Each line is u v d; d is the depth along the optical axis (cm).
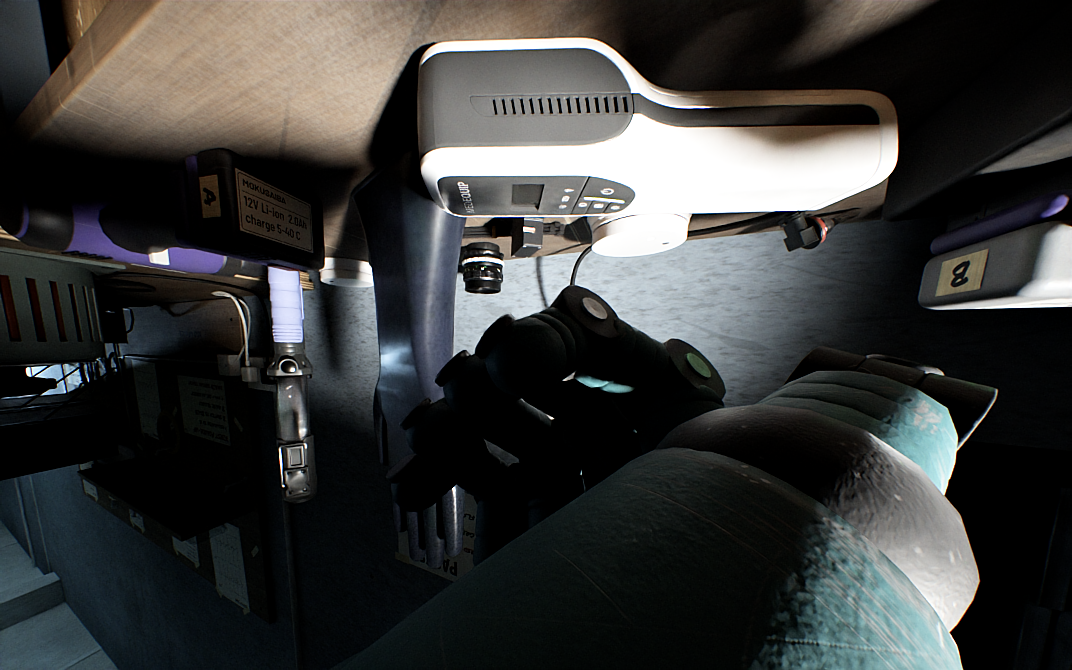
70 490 199.6
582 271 46.8
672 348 6.3
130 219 26.5
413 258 23.3
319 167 24.0
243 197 22.3
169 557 136.8
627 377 5.9
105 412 129.1
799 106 13.4
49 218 25.5
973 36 13.1
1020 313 29.8
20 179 24.8
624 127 13.0
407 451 28.5
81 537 201.9
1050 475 31.6
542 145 13.3
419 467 7.2
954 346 31.9
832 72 15.0
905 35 13.2
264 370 76.0
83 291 50.8
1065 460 31.1
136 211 26.0
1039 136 11.9
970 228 15.8
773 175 14.1
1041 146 12.3
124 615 179.6
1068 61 11.0
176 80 16.1
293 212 26.1
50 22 42.0
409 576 71.4
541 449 8.4
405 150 21.0
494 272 41.8
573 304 5.7
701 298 40.8
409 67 15.1
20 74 28.8
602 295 46.0
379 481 71.9
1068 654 34.9
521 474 9.5
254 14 12.7
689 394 5.7
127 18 13.6
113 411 131.1
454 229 23.6
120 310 94.5
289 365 36.1
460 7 12.3
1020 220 13.6
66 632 225.7
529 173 14.1
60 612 241.8
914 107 17.1
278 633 101.8
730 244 38.8
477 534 8.7
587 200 16.6
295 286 36.8
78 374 155.5
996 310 30.4
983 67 14.6
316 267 29.1
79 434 122.4
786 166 13.9
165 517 87.6
